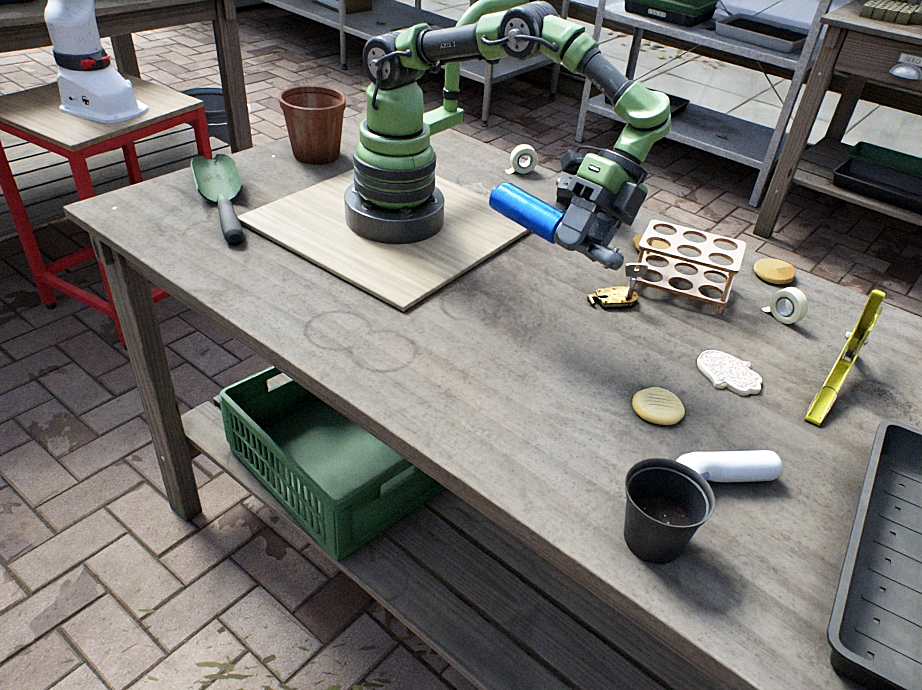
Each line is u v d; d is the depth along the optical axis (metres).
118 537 1.715
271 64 4.276
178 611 1.582
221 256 1.206
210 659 1.507
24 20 1.976
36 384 2.081
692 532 0.765
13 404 2.014
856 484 0.923
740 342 1.138
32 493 1.791
